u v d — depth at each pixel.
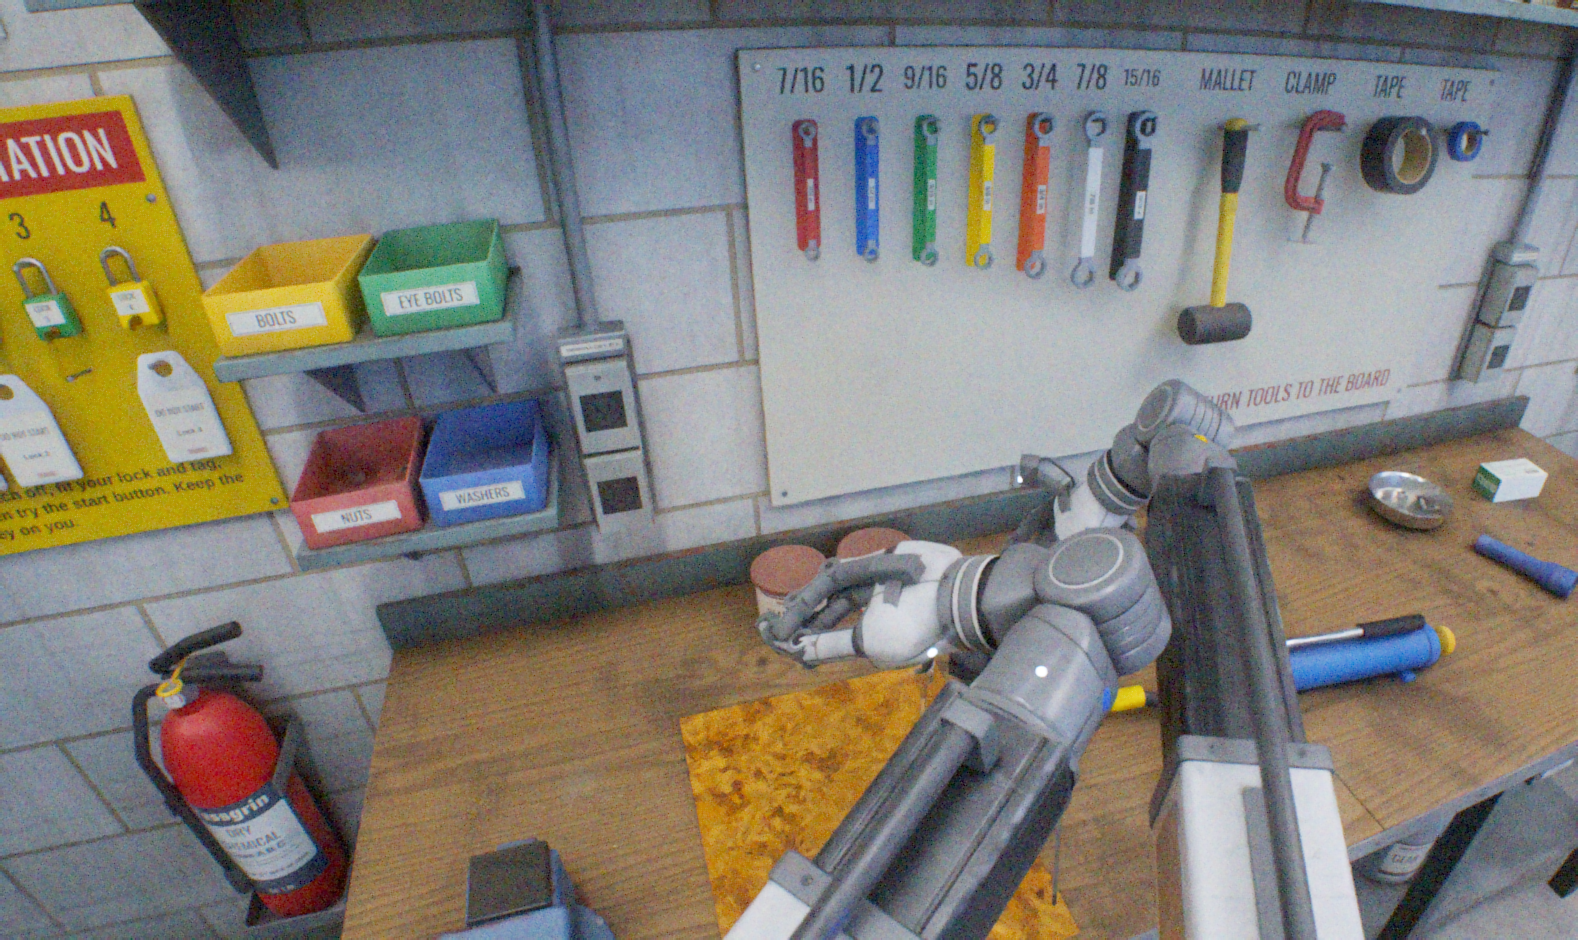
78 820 1.090
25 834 1.069
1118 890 0.863
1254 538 0.586
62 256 0.759
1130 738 1.038
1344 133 1.230
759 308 1.064
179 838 1.167
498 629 1.159
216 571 0.992
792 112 0.954
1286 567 1.337
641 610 1.210
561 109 0.856
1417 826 0.957
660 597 1.229
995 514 1.371
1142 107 1.099
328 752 1.186
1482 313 1.545
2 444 0.802
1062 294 1.209
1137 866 0.887
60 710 1.001
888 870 0.362
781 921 0.345
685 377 1.092
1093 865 0.888
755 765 0.987
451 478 0.864
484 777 0.952
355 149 0.825
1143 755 1.016
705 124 0.940
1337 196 1.288
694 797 0.945
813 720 1.049
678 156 0.948
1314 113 1.150
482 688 1.069
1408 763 1.004
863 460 1.238
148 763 0.950
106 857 1.137
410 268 0.886
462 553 1.105
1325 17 1.133
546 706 1.049
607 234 0.965
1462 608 1.257
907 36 0.965
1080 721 0.420
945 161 1.048
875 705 1.073
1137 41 1.062
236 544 0.985
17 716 0.982
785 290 1.064
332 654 1.109
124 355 0.826
